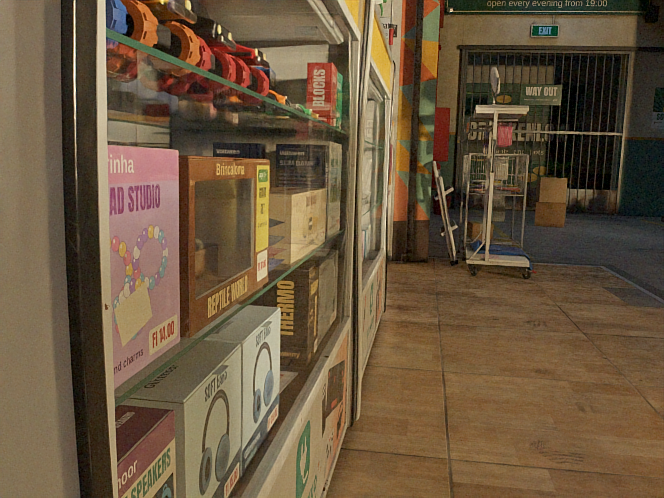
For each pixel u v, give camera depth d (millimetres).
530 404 1597
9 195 260
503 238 4280
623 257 4444
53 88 249
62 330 265
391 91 2335
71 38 244
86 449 270
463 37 8876
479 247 3460
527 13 8648
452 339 2190
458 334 2258
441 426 1448
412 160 3853
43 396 271
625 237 5842
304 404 832
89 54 256
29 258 262
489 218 3421
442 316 2525
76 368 265
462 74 8867
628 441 1385
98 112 273
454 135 9095
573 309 2716
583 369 1891
